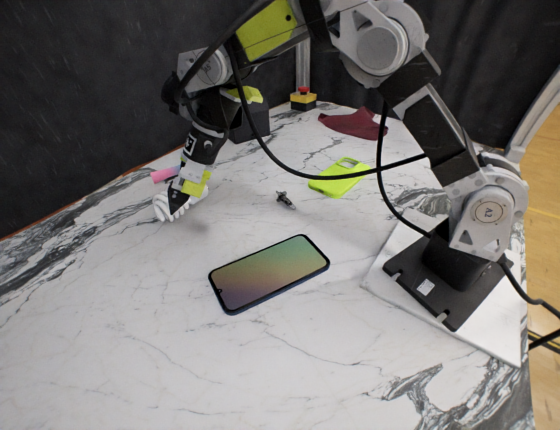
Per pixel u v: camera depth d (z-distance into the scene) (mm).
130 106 542
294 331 297
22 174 427
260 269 357
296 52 876
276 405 234
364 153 631
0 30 346
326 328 298
